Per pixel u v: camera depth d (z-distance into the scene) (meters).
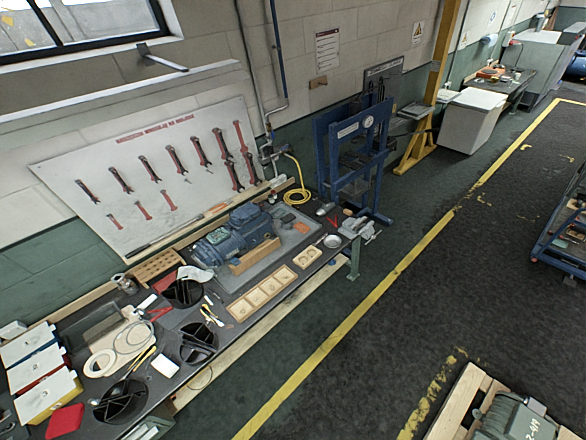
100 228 1.497
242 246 1.701
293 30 1.761
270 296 1.634
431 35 2.952
